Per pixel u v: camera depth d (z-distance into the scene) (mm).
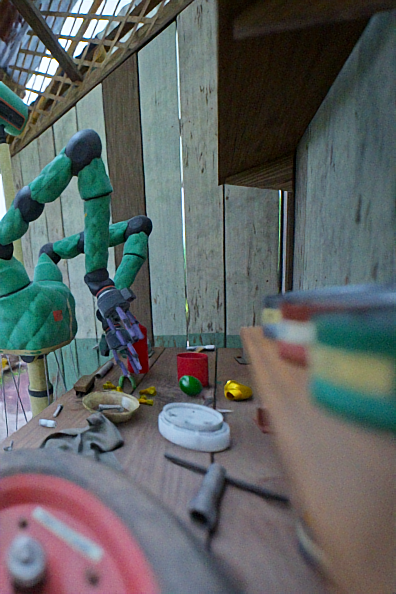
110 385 793
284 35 372
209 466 402
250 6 320
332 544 78
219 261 1115
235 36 342
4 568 222
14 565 198
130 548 207
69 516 272
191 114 1083
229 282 1105
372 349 119
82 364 1778
